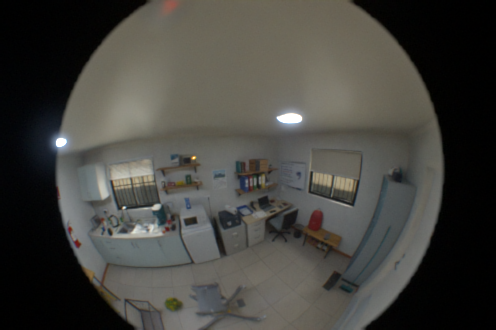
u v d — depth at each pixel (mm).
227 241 1780
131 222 1152
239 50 225
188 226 1512
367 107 401
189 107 655
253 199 2726
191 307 587
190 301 691
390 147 690
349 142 1345
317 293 767
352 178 1360
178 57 193
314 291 826
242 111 882
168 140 1591
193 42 151
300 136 2246
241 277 1334
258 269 1507
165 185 1564
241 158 2406
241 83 447
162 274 999
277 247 2037
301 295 832
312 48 173
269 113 941
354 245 1159
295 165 2462
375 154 953
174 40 115
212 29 121
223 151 2175
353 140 1273
